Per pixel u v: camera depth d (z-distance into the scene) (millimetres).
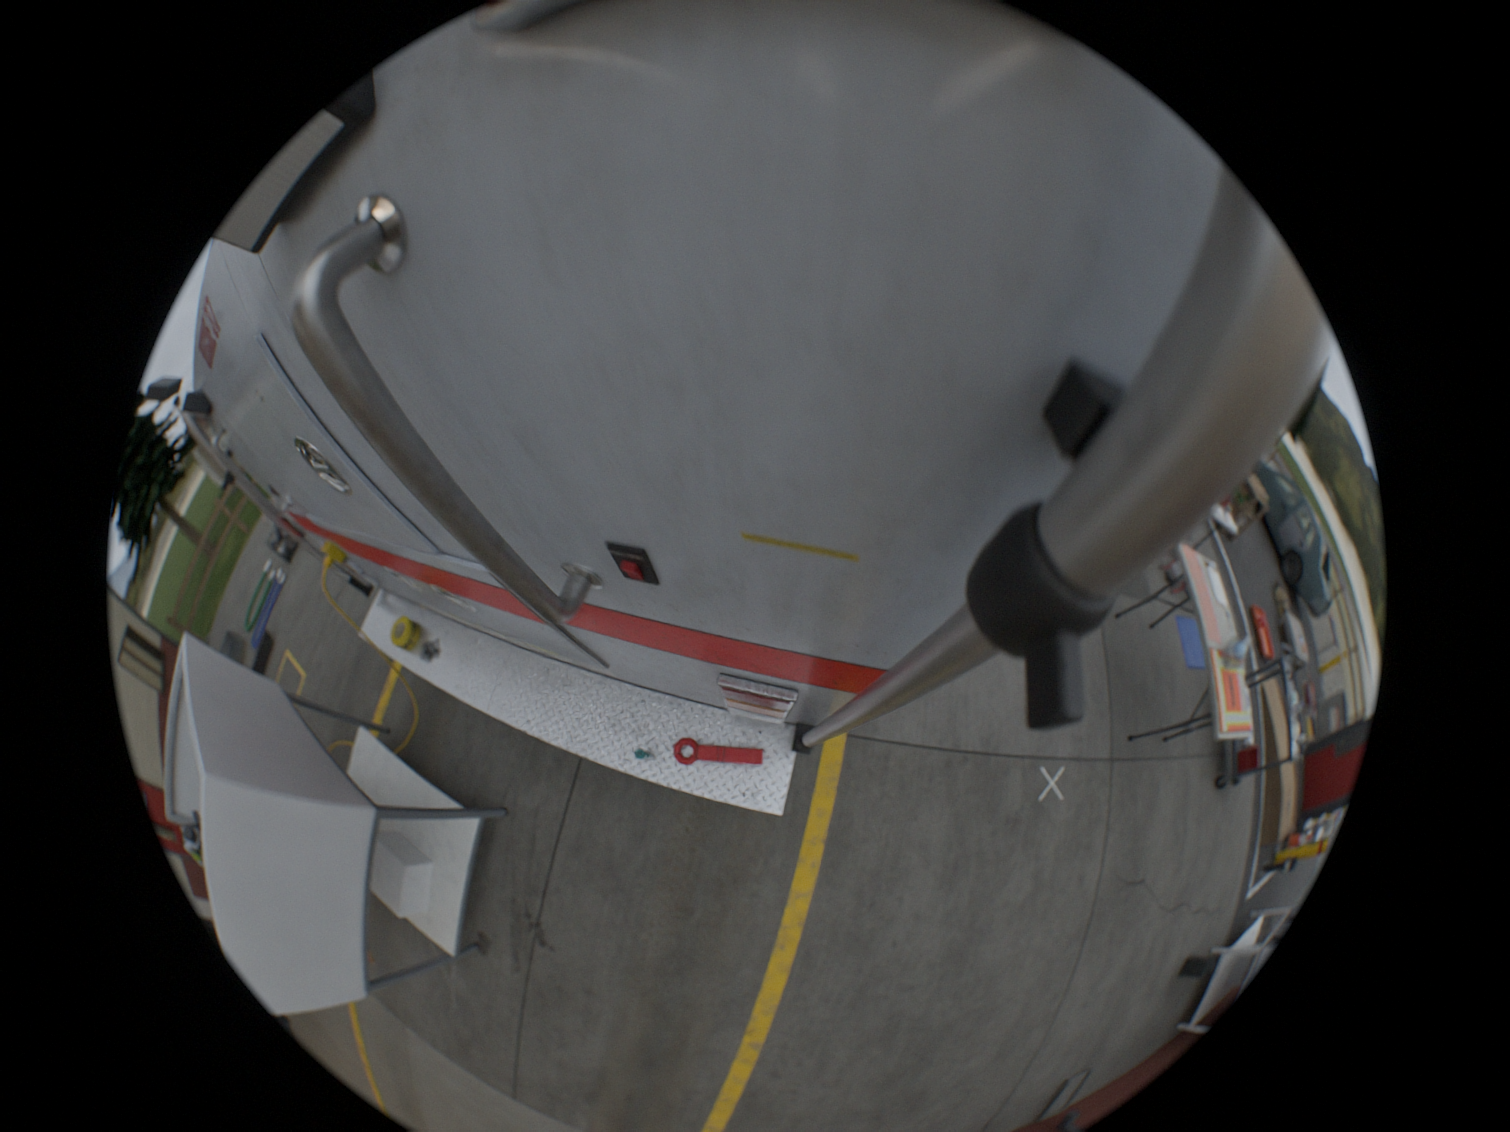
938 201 75
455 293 132
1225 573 1966
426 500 202
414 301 132
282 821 309
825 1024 914
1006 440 158
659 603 479
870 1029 870
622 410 207
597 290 137
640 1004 975
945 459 183
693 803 1488
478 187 77
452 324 152
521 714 1175
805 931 1188
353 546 738
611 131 65
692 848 1389
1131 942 730
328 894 364
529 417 224
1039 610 129
